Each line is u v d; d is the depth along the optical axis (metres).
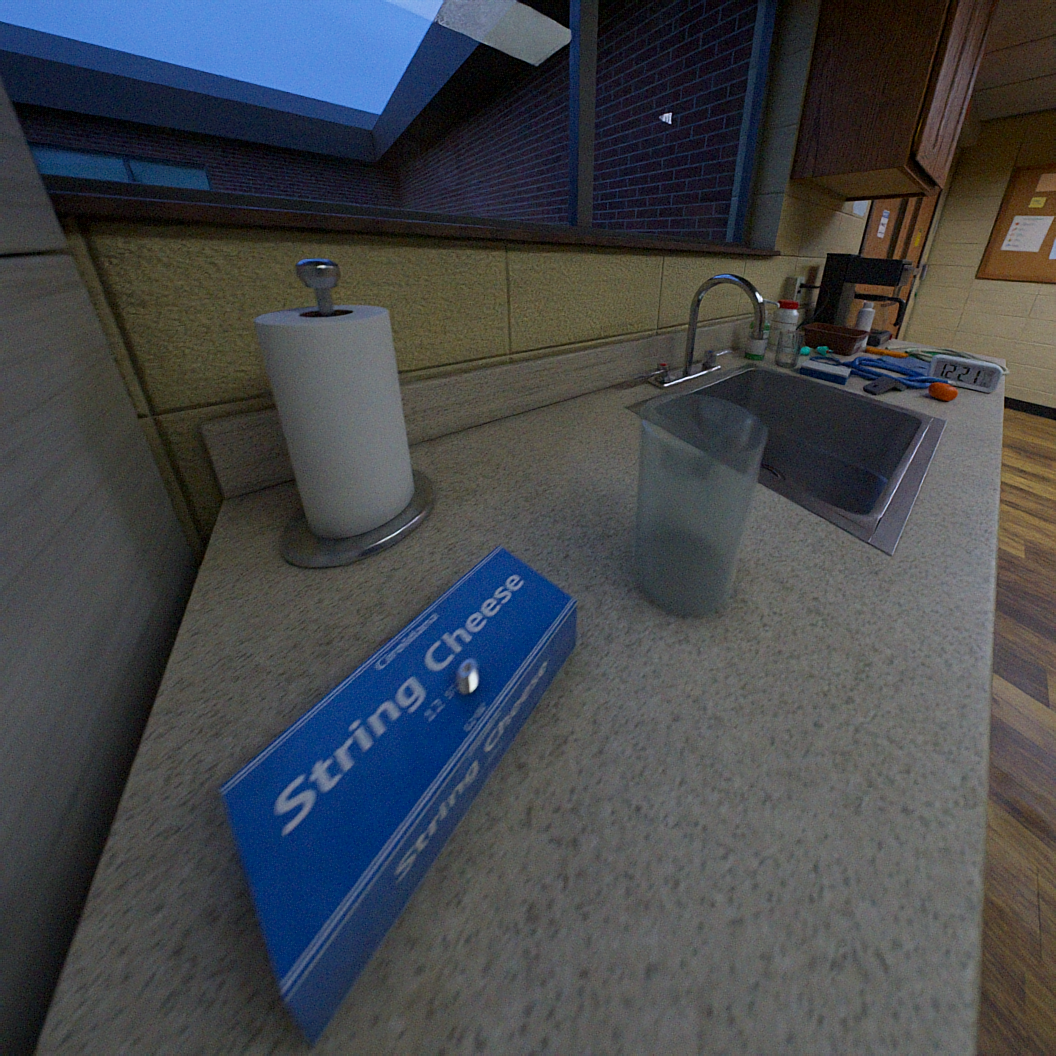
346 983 0.141
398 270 0.473
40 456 0.222
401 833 0.153
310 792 0.163
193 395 0.376
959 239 3.167
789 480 0.739
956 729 0.235
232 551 0.338
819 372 0.906
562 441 0.558
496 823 0.187
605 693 0.245
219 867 0.170
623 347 0.781
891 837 0.190
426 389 0.518
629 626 0.289
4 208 0.232
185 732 0.215
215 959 0.149
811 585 0.334
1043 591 1.340
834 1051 0.138
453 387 0.545
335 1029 0.137
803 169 1.101
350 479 0.331
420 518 0.381
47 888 0.178
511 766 0.208
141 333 0.342
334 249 0.423
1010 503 1.835
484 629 0.236
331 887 0.140
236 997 0.142
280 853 0.147
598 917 0.163
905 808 0.200
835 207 1.463
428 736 0.184
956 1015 0.145
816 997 0.147
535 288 0.618
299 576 0.317
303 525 0.357
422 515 0.384
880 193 1.373
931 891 0.174
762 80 1.101
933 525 0.419
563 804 0.195
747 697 0.246
